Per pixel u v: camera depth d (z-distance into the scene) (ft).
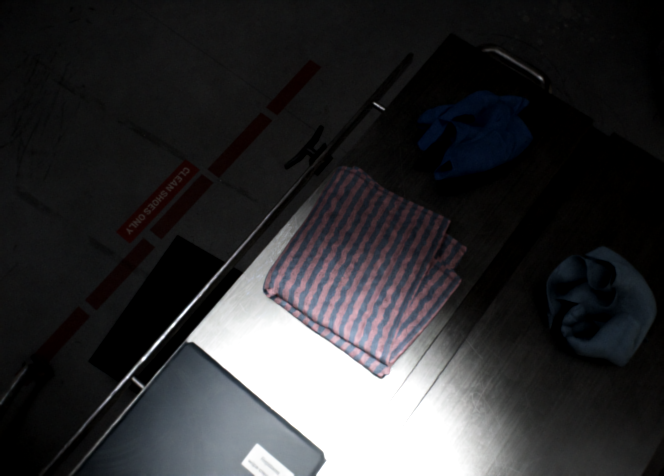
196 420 2.601
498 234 2.938
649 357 2.719
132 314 5.249
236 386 2.648
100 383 5.461
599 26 6.680
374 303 2.726
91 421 2.710
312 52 6.649
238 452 2.552
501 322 2.789
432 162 3.081
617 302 2.662
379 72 6.539
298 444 2.557
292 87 6.497
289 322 2.812
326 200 2.915
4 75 6.637
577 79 6.451
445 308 2.818
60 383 5.469
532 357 2.731
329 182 2.987
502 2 6.823
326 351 2.762
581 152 3.291
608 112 6.304
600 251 2.720
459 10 6.799
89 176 6.185
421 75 3.262
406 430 2.635
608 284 2.580
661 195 2.989
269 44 6.699
